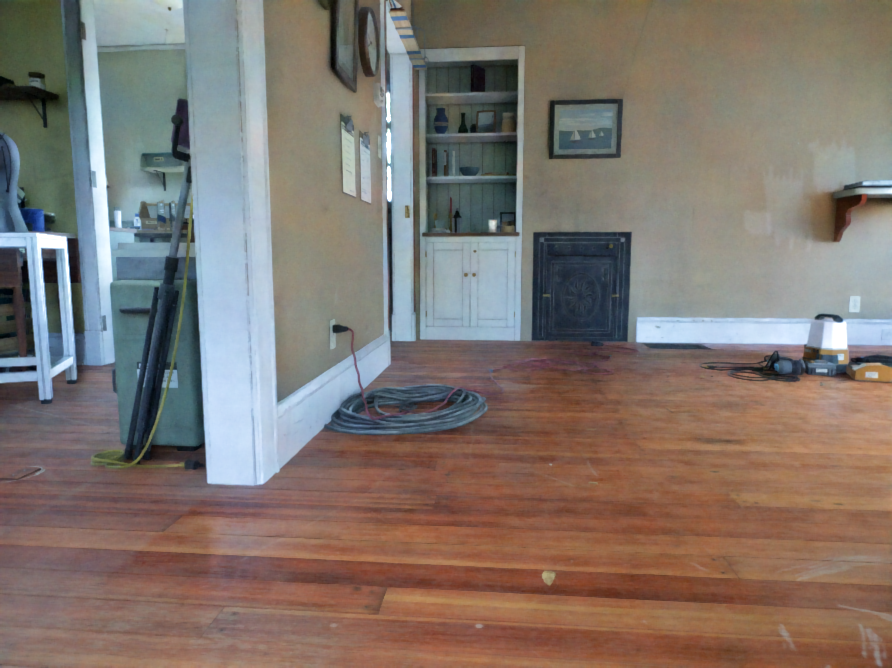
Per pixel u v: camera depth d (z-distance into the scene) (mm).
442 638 985
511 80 4690
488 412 2433
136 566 1215
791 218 4281
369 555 1260
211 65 1516
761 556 1255
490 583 1151
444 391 2635
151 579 1166
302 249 2023
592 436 2103
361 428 2153
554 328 4535
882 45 4090
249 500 1547
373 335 3176
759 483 1663
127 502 1535
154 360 1760
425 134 4461
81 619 1037
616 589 1130
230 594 1114
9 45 3345
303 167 2023
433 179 4599
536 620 1033
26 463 1828
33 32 3323
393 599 1097
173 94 5472
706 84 4223
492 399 2658
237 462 1643
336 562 1231
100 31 5123
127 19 4866
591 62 4275
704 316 4420
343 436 2105
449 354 3911
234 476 1649
